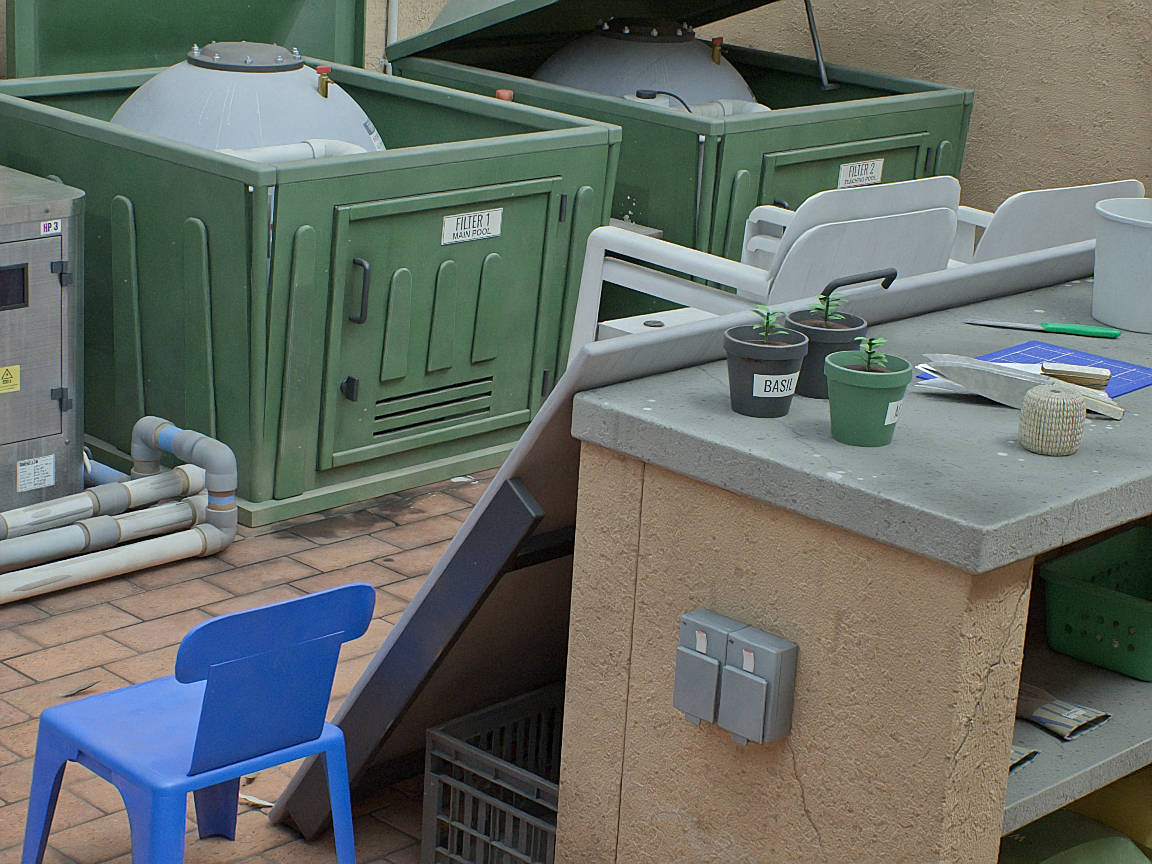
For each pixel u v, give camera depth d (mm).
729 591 2955
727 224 5678
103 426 5254
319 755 3528
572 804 3213
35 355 4710
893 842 2841
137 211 4993
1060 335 3492
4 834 3563
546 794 3336
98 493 4684
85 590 4514
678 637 3027
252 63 5354
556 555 3391
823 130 5834
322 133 5317
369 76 5888
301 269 4812
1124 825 3486
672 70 6134
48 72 5786
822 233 4290
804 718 2905
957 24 6505
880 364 2910
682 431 2938
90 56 5855
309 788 3557
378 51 6523
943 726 2761
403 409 5156
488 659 3629
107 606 4444
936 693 2760
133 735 3243
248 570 4667
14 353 4674
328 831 3635
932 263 4565
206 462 4686
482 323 5237
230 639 3049
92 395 5258
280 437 4914
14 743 3861
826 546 2837
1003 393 3079
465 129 5730
